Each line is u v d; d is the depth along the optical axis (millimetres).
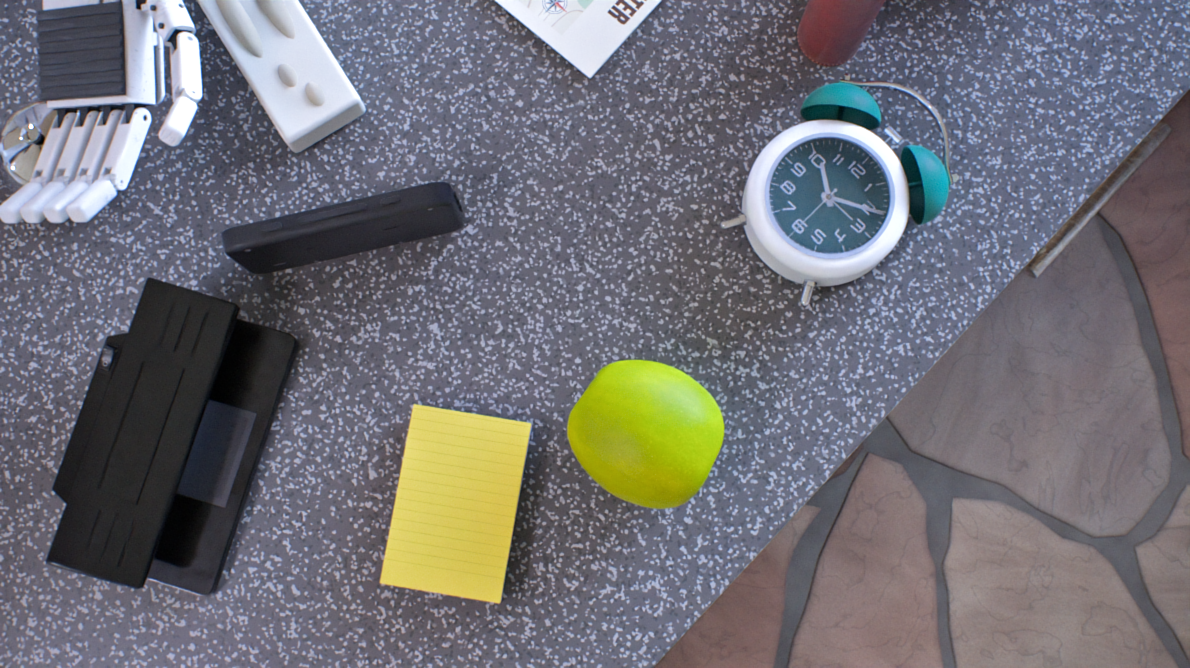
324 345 909
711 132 935
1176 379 1830
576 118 937
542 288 916
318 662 873
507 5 945
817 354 908
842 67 943
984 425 1819
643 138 934
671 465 812
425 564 859
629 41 947
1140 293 1854
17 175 882
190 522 875
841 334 910
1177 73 942
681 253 920
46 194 799
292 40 915
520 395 903
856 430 899
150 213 925
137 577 828
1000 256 920
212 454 883
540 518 889
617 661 873
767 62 944
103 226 923
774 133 935
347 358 907
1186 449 1813
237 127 936
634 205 926
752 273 918
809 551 1793
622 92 940
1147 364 1833
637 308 913
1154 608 1779
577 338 910
